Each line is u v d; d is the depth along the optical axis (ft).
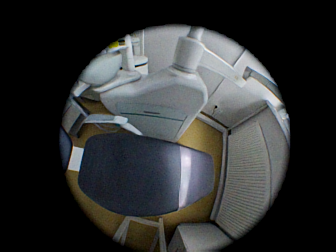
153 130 1.866
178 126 1.623
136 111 1.132
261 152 1.367
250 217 0.779
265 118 1.614
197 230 1.439
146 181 0.968
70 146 0.614
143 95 0.816
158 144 1.269
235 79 0.889
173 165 1.251
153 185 0.985
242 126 2.915
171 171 1.193
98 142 1.056
